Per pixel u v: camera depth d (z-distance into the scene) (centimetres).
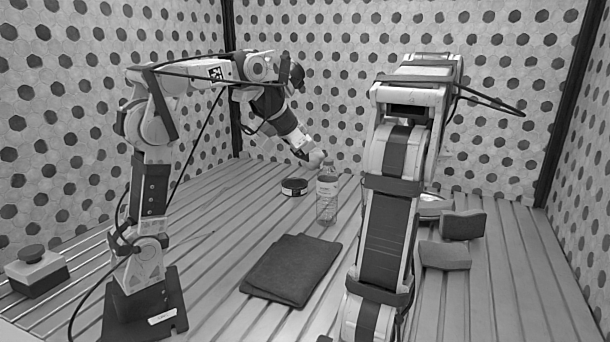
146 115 48.0
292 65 66.4
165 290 57.5
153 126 48.9
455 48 95.3
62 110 74.4
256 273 65.7
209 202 98.8
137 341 52.3
